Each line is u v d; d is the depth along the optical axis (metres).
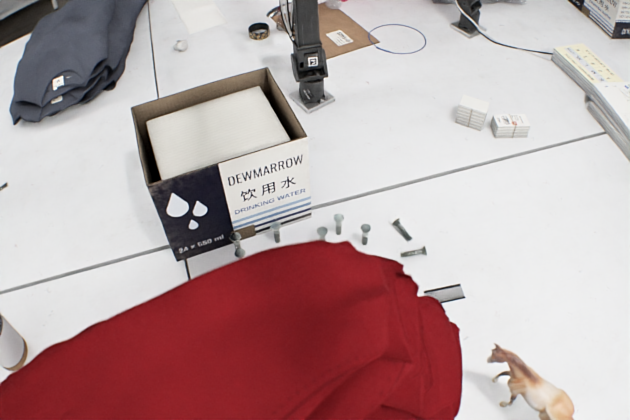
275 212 1.027
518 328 0.920
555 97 1.337
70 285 0.982
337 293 0.592
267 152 0.896
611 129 1.227
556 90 1.357
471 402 0.836
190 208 0.922
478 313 0.942
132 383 0.524
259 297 0.577
